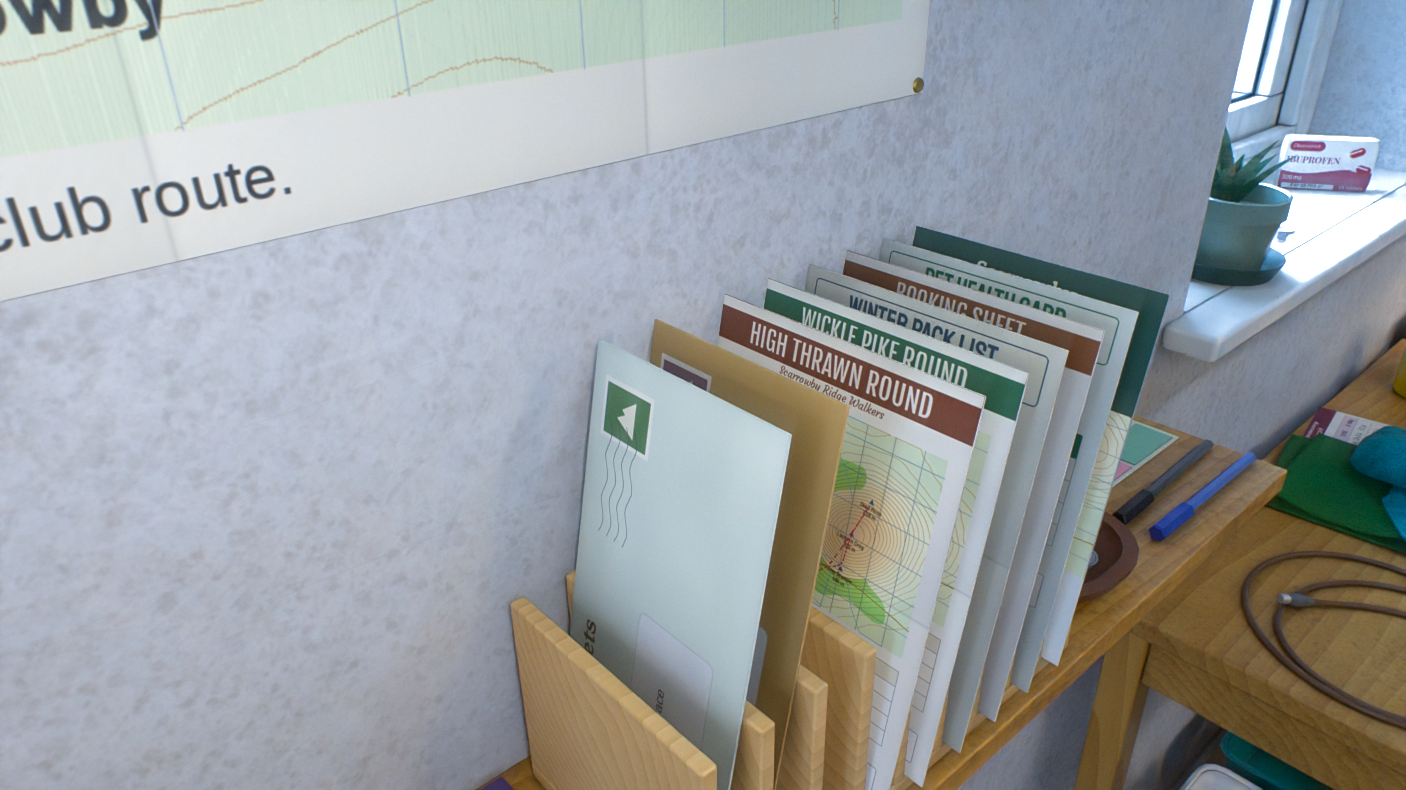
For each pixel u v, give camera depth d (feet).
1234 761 4.372
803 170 1.608
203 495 1.122
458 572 1.410
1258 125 4.215
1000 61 1.873
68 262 0.950
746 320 1.534
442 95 1.146
